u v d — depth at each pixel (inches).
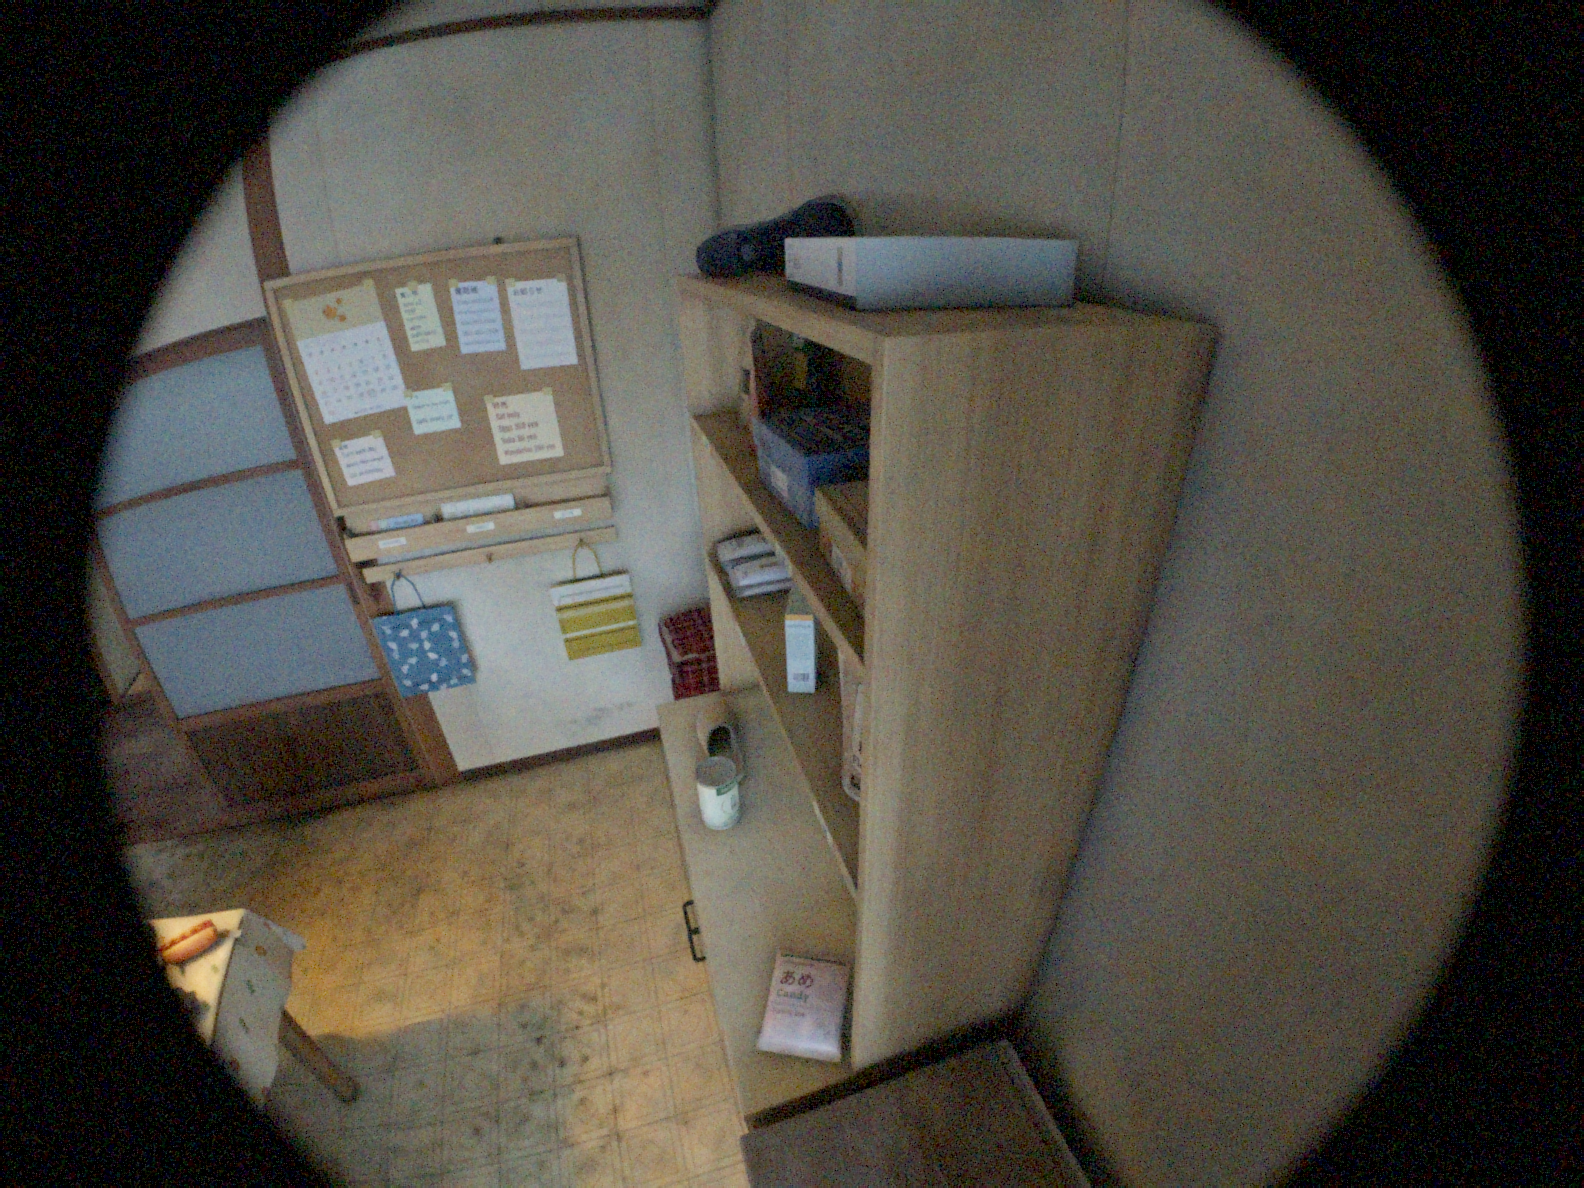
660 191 68.93
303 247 59.42
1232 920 19.93
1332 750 15.81
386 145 57.77
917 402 15.07
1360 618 14.56
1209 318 17.15
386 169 58.90
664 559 90.82
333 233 59.93
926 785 22.04
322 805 91.91
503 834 88.76
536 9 55.09
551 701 95.86
